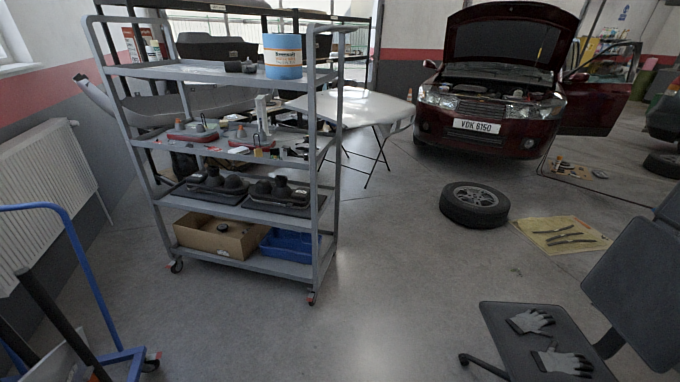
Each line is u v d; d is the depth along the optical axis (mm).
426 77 7198
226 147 1675
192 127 1811
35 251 1658
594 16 7773
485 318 1414
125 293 2011
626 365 1693
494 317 1398
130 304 1935
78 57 2634
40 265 1858
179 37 2878
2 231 1466
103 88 3024
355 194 3334
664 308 1025
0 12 1882
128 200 3049
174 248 2122
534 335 1318
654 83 8577
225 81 1324
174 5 2431
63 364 981
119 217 2782
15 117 1823
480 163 4269
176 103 2634
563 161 4318
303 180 3592
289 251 1998
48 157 1875
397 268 2318
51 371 923
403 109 3060
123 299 1967
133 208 2923
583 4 7383
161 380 1532
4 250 1468
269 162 1489
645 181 3928
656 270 1068
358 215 2959
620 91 3922
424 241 2630
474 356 1707
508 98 3773
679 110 4504
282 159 1545
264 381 1546
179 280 2130
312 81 1226
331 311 1943
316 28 1129
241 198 1931
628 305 1147
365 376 1587
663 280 1042
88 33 1371
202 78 1345
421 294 2097
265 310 1932
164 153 4171
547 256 2511
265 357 1658
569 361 1202
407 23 6405
